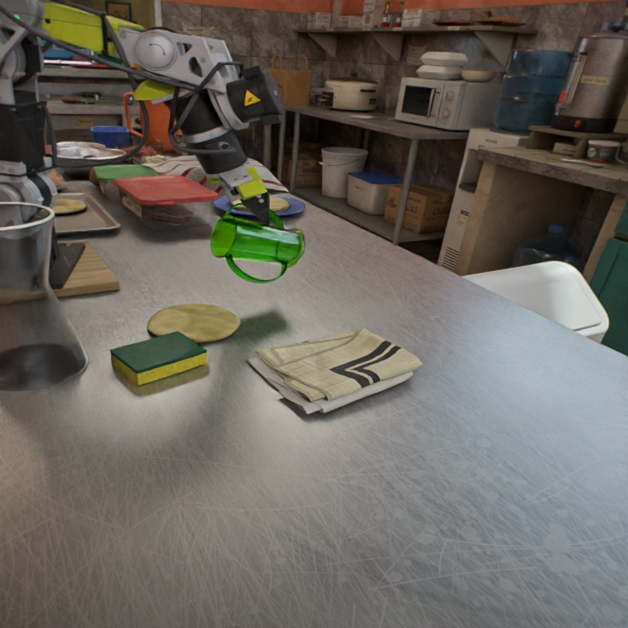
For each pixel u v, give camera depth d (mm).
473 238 2503
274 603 349
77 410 522
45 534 389
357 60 3956
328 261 934
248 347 649
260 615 342
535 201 2518
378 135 3924
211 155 646
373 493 442
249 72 604
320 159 4058
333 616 343
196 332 662
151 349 592
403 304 786
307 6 4053
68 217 1088
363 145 3994
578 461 491
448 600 358
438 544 399
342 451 487
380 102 3797
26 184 706
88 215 1107
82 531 393
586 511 436
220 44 633
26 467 449
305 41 4186
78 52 517
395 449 493
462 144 3248
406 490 447
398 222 2943
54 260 801
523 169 2147
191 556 379
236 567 372
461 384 598
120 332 667
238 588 358
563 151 2223
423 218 3043
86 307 725
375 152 3995
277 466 465
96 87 3764
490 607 355
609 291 1953
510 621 346
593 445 513
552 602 360
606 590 371
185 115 600
